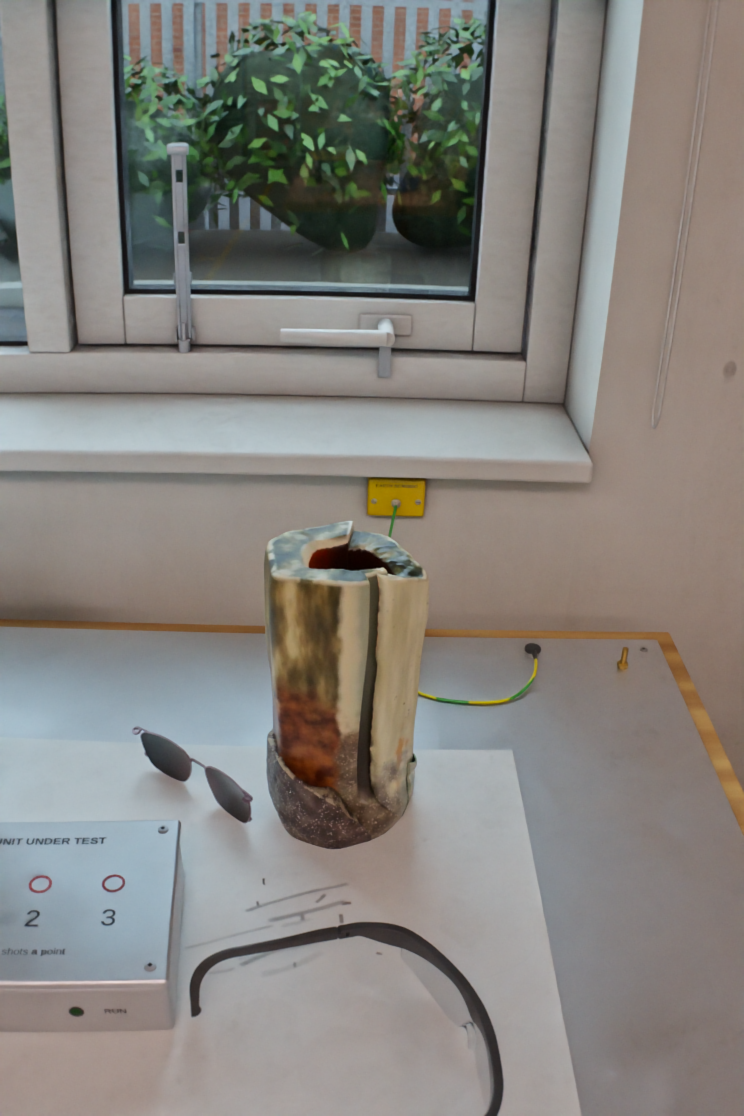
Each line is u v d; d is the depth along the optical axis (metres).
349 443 0.999
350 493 1.026
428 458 0.978
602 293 0.957
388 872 0.723
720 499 1.042
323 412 1.075
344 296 1.094
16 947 0.571
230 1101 0.549
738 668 1.156
